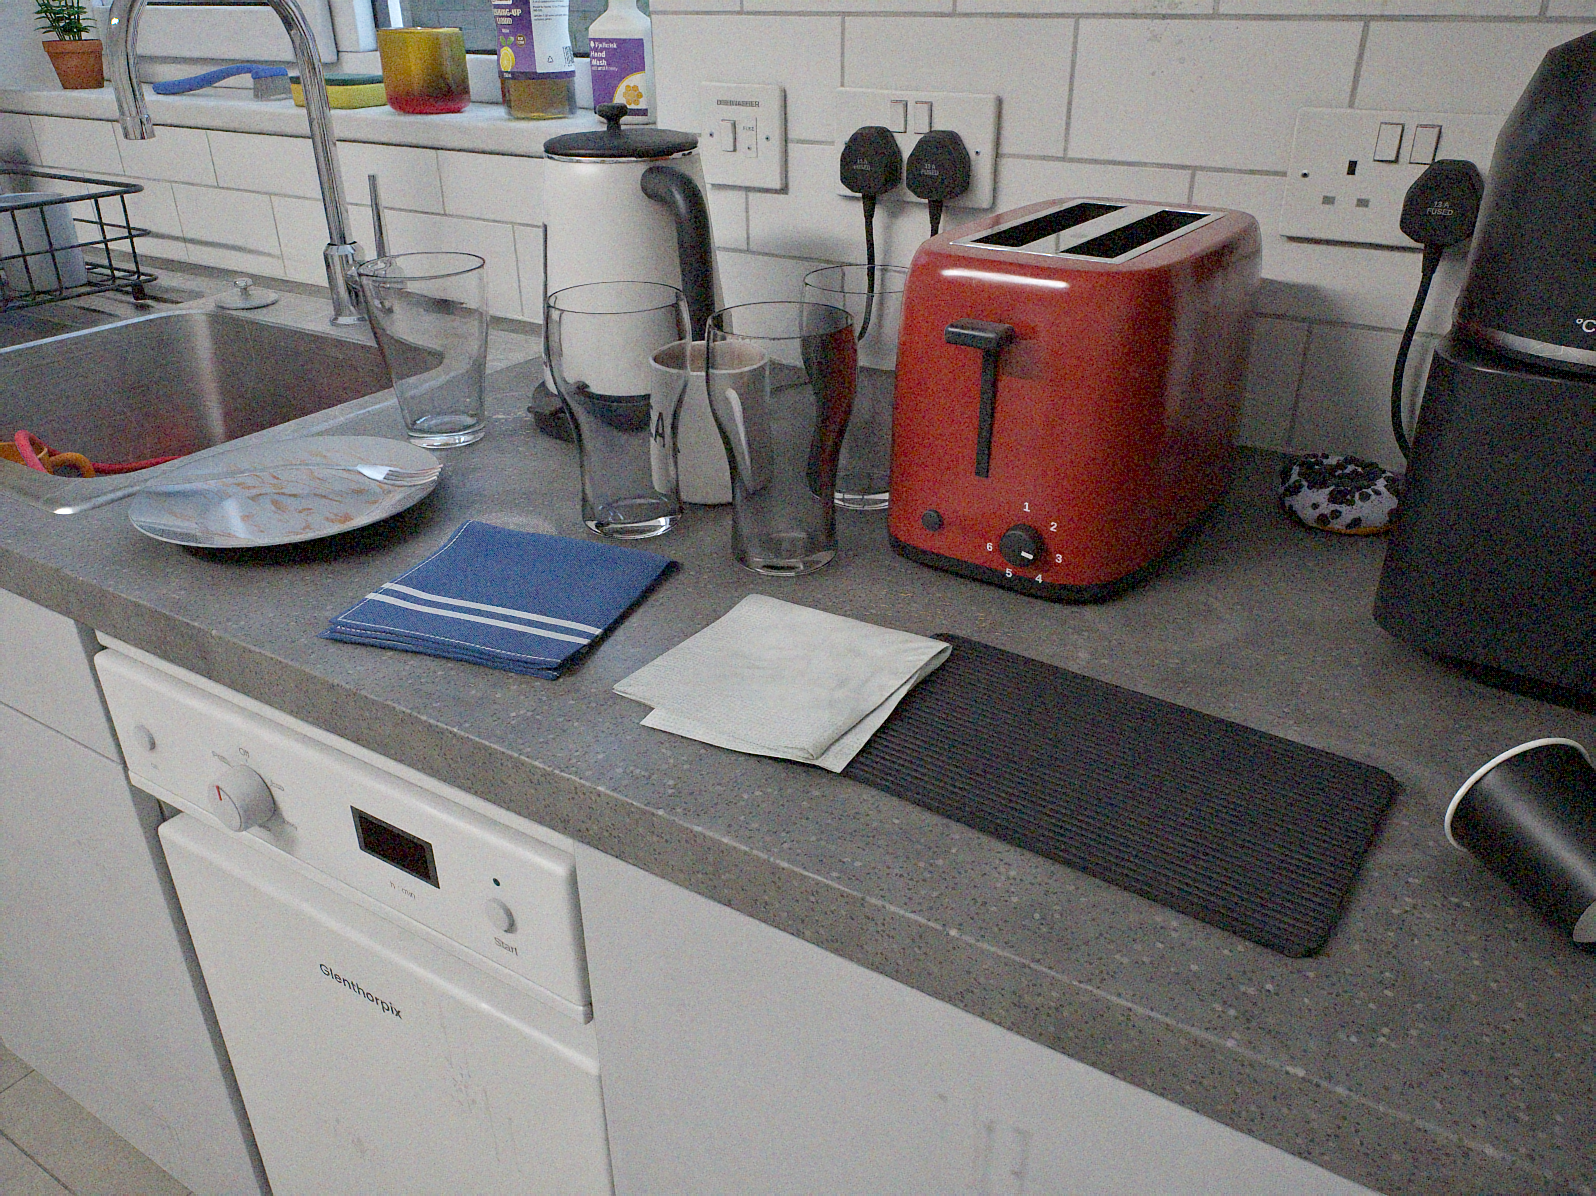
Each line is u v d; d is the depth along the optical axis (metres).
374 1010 0.831
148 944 0.999
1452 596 0.581
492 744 0.579
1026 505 0.678
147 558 0.769
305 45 1.159
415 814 0.685
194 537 0.762
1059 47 0.899
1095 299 0.624
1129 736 0.571
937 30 0.943
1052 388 0.646
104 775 0.906
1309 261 0.866
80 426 1.282
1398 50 0.787
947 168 0.948
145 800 0.907
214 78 1.496
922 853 0.504
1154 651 0.653
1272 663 0.641
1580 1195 0.364
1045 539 0.682
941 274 0.667
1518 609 0.566
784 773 0.555
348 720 0.640
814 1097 0.589
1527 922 0.465
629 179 0.875
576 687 0.624
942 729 0.578
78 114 1.585
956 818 0.521
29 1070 1.541
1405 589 0.598
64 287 1.347
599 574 0.728
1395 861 0.497
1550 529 0.545
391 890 0.736
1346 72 0.808
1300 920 0.459
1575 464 0.529
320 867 0.775
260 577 0.743
